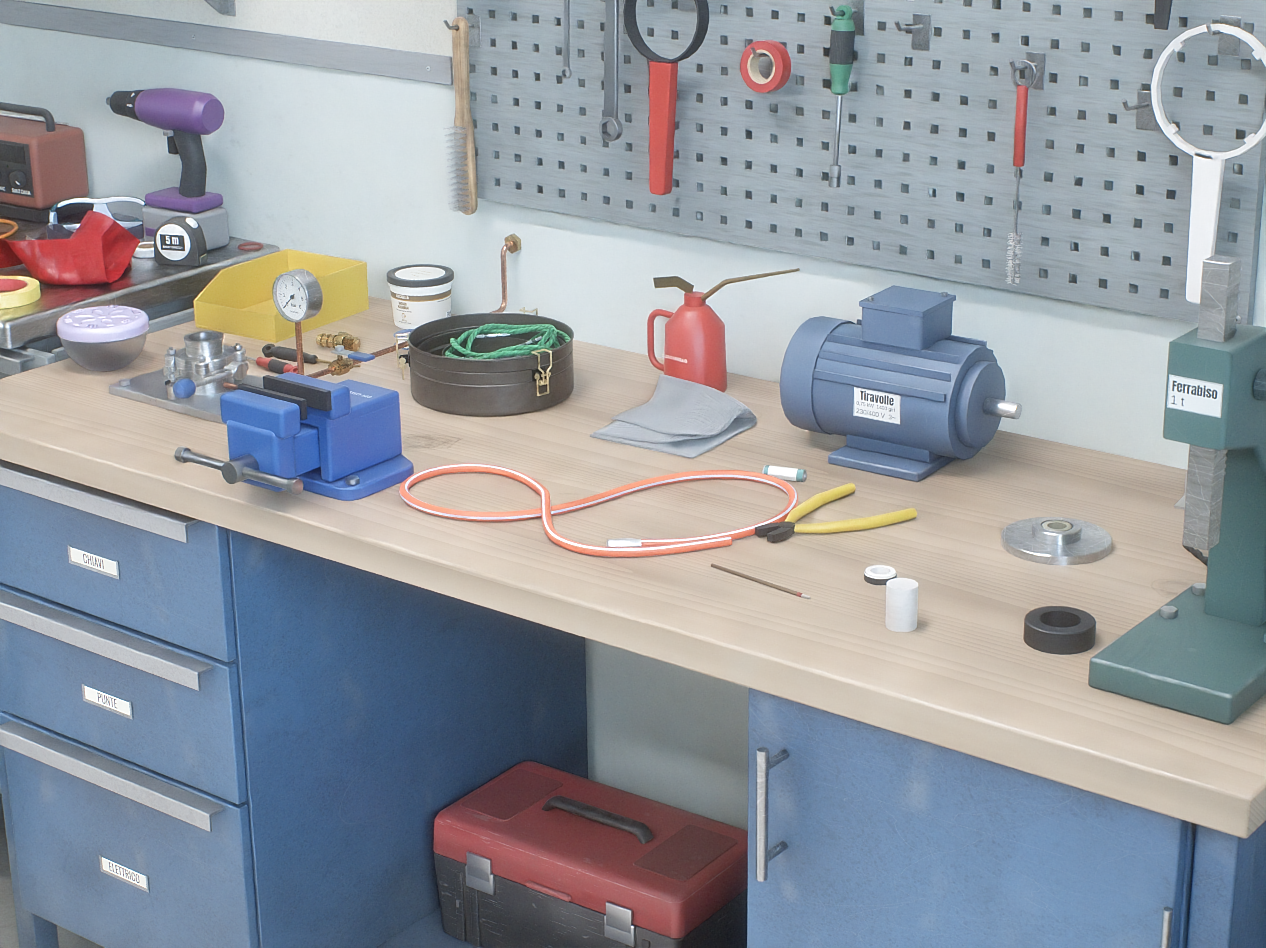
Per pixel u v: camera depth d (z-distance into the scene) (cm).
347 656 293.9
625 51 300.6
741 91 291.3
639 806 308.5
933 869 220.6
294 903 295.2
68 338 306.0
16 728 306.4
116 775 293.5
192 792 288.7
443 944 310.7
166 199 348.3
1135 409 272.1
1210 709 207.8
